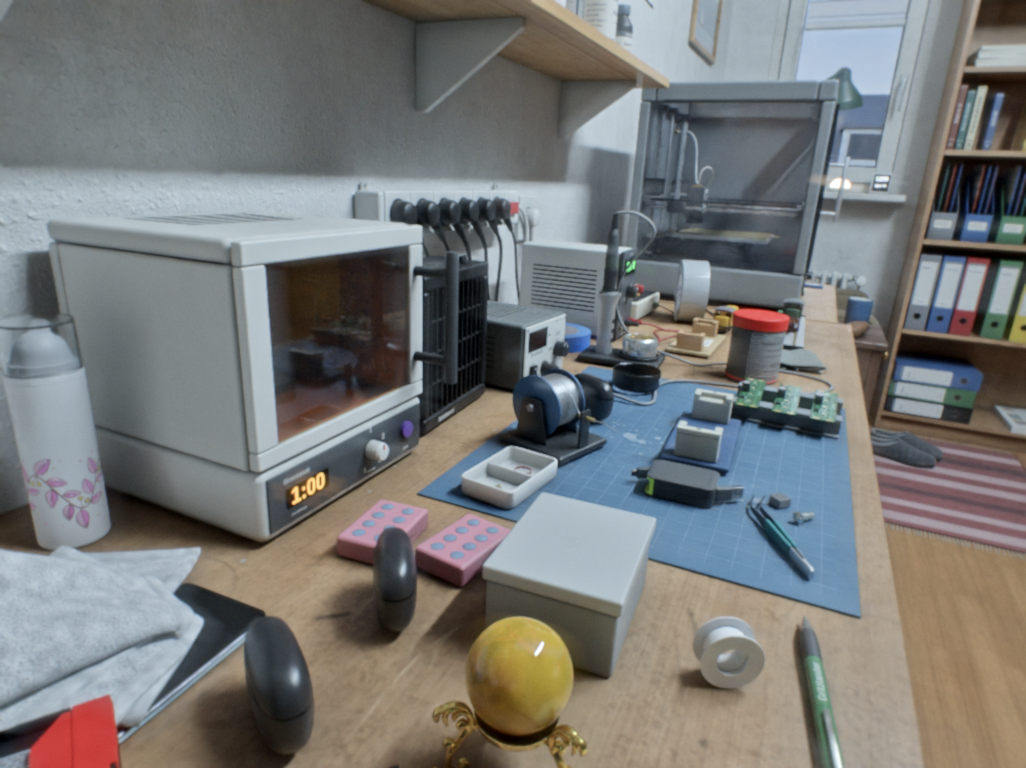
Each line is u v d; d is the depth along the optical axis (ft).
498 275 3.705
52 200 1.659
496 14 2.662
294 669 0.984
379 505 1.681
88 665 1.041
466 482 1.834
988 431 9.038
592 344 3.635
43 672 0.965
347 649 1.253
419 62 2.921
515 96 3.886
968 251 9.413
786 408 2.471
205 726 1.068
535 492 1.894
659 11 6.346
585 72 4.023
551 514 1.432
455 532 1.572
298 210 2.441
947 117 8.303
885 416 9.624
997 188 8.941
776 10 9.702
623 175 6.189
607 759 1.041
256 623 1.076
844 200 9.976
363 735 1.065
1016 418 9.206
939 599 5.666
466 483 1.835
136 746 1.026
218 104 2.051
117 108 1.768
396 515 1.636
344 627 1.312
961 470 8.294
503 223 3.722
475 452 2.146
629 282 3.738
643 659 1.262
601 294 3.188
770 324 2.923
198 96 1.983
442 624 1.334
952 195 8.745
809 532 1.743
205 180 2.055
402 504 1.692
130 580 1.248
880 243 9.923
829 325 4.434
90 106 1.704
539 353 2.799
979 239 8.602
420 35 2.885
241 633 1.248
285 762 1.010
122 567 1.409
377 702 1.132
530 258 3.782
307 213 2.486
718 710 1.148
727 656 1.232
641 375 2.955
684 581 1.515
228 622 1.273
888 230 9.833
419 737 1.066
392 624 1.249
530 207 4.281
